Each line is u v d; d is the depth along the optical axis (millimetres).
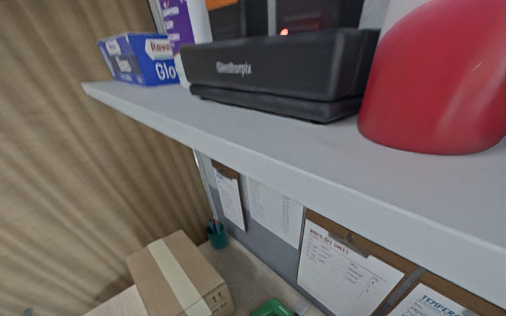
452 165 82
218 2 161
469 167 80
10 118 424
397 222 64
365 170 81
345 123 131
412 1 69
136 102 220
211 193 834
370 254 358
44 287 625
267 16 167
